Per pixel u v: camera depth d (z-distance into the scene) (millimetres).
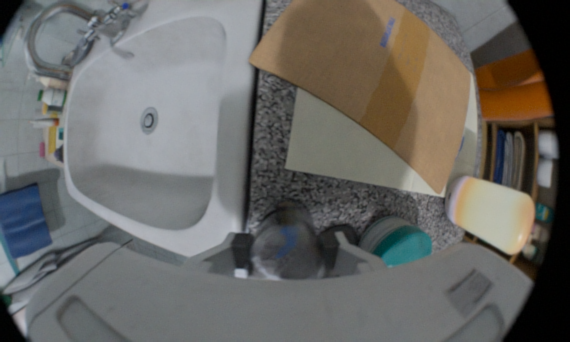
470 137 116
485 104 127
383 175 148
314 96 150
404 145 137
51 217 460
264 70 154
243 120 164
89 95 283
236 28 152
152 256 1292
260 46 147
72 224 644
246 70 157
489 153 409
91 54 195
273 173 166
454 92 111
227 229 181
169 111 324
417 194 144
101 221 945
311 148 156
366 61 132
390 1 109
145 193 307
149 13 164
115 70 267
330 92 143
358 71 135
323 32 135
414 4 102
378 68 131
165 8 159
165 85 316
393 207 151
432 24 102
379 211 154
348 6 123
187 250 195
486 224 56
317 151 156
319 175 160
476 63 132
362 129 147
